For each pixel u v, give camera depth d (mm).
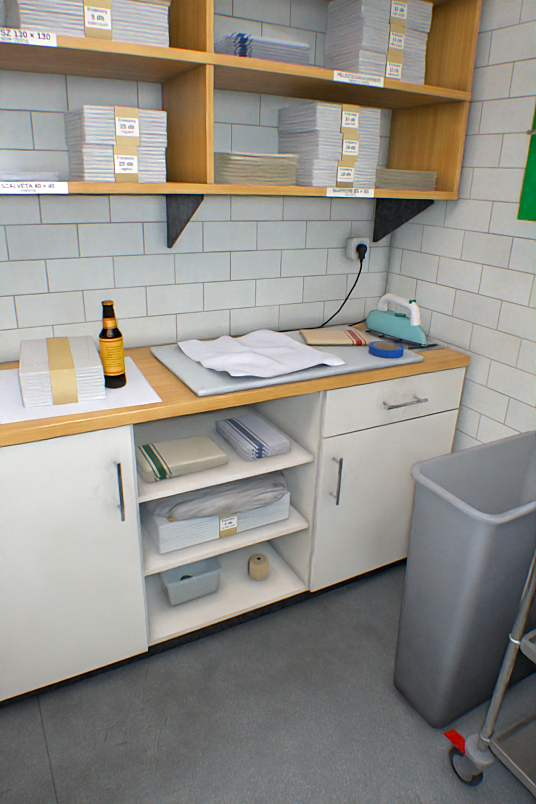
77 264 1635
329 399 1622
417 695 1549
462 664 1412
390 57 1569
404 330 1934
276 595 1851
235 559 2021
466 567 1279
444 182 1796
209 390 1424
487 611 1360
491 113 1657
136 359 1693
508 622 1447
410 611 1507
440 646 1416
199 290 1851
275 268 1960
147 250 1721
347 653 1773
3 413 1285
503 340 1760
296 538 1904
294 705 1586
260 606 1822
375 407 1724
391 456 1841
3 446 1216
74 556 1398
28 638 1417
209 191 1385
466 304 1873
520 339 1702
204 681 1655
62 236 1587
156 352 1708
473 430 1933
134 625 1571
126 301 1746
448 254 1908
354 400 1671
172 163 1576
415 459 1907
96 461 1335
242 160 1453
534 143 1394
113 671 1675
